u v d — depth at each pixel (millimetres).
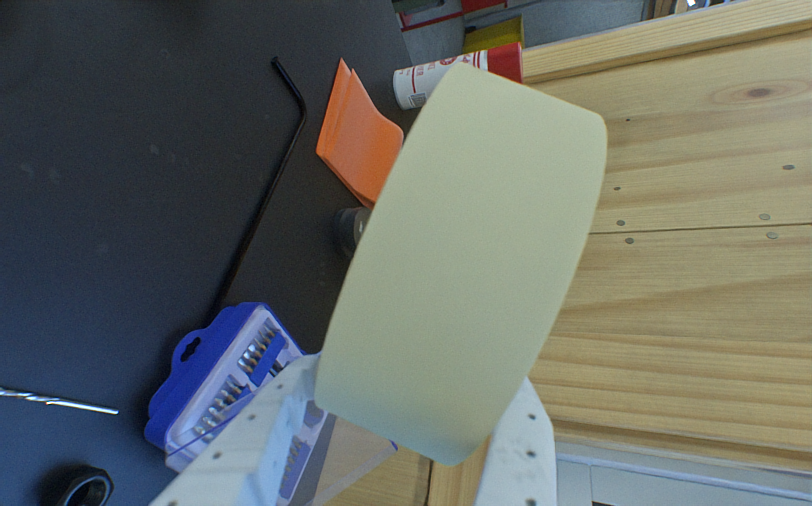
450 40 4547
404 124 648
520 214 66
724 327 364
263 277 327
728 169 459
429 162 67
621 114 571
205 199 274
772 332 348
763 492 343
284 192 355
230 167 296
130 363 223
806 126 457
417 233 65
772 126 473
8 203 175
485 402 69
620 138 544
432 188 66
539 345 65
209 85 280
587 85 635
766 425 298
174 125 253
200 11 274
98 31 212
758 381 316
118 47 221
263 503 72
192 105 266
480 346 66
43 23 189
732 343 338
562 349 384
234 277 290
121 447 218
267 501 73
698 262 407
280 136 352
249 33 318
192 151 265
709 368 333
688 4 3663
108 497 199
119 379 217
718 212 432
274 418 79
